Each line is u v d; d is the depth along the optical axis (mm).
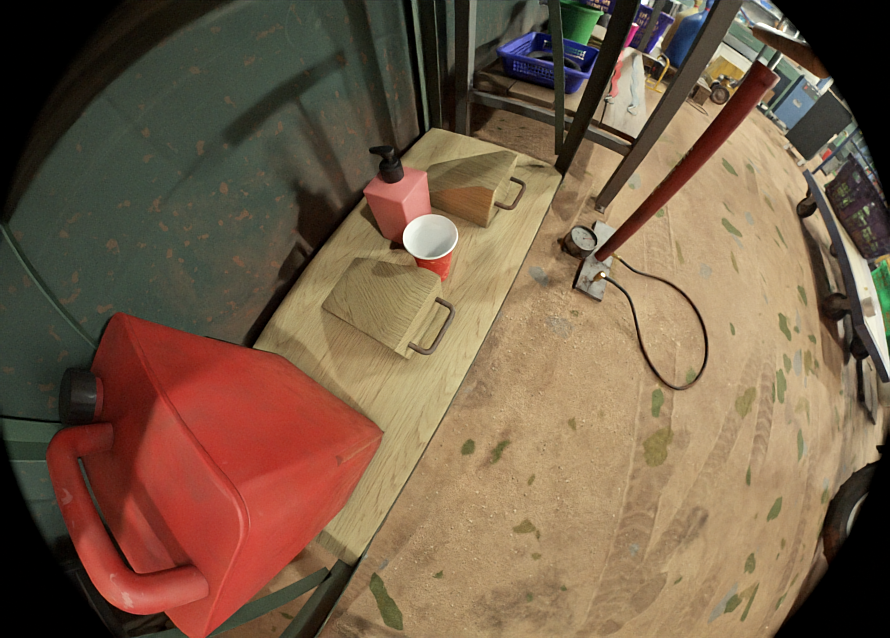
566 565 359
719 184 677
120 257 152
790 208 659
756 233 595
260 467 119
